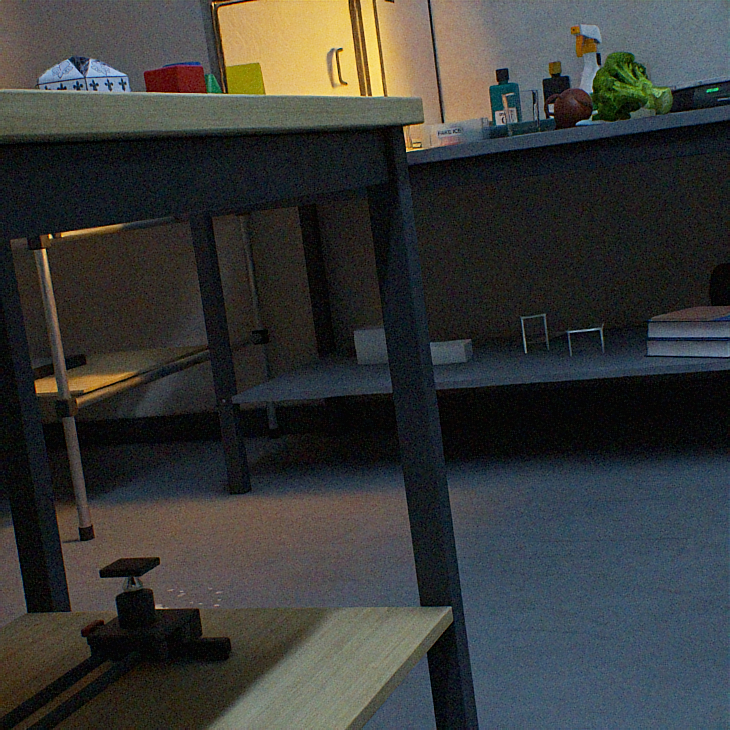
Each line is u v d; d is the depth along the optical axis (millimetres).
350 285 3941
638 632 2079
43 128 876
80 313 4266
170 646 1546
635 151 2905
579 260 3700
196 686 1459
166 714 1394
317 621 1616
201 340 4138
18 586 2803
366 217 3888
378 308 3924
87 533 3101
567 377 3030
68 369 3592
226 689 1438
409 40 3506
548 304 3750
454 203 3792
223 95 1112
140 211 1036
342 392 3223
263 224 4001
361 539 2800
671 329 3051
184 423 4194
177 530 3084
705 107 3015
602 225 3663
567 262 3712
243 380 4113
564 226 3698
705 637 2028
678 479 2956
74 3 3979
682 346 3033
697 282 3604
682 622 2099
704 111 2816
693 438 3329
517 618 2207
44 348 4333
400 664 1443
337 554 2713
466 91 3726
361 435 3911
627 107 3028
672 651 1989
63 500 3571
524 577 2413
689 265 3604
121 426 4273
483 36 3685
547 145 2937
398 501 3078
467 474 3254
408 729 1833
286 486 3381
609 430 3543
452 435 3740
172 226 4104
